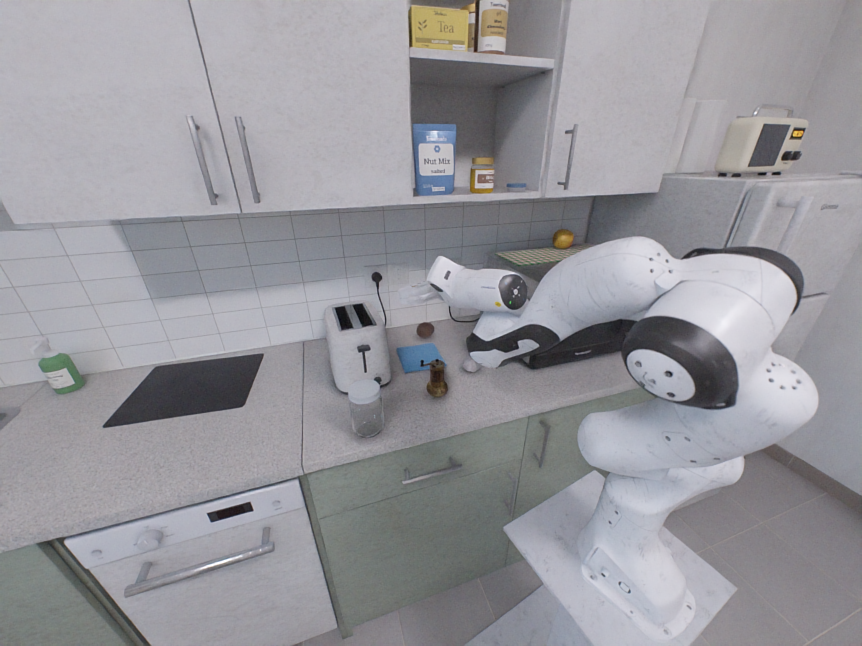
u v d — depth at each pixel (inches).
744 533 58.52
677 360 12.74
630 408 22.65
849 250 42.23
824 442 64.86
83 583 28.97
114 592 30.03
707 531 58.89
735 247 15.37
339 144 29.79
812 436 66.41
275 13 24.94
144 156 26.02
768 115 59.38
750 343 12.69
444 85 40.98
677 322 13.17
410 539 39.88
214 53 24.82
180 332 43.70
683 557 29.39
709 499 64.36
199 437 32.30
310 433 32.63
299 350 46.84
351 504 34.16
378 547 38.59
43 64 22.46
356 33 26.91
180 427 33.53
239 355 45.79
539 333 20.94
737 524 59.96
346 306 41.63
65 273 37.34
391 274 49.07
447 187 35.90
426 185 35.09
